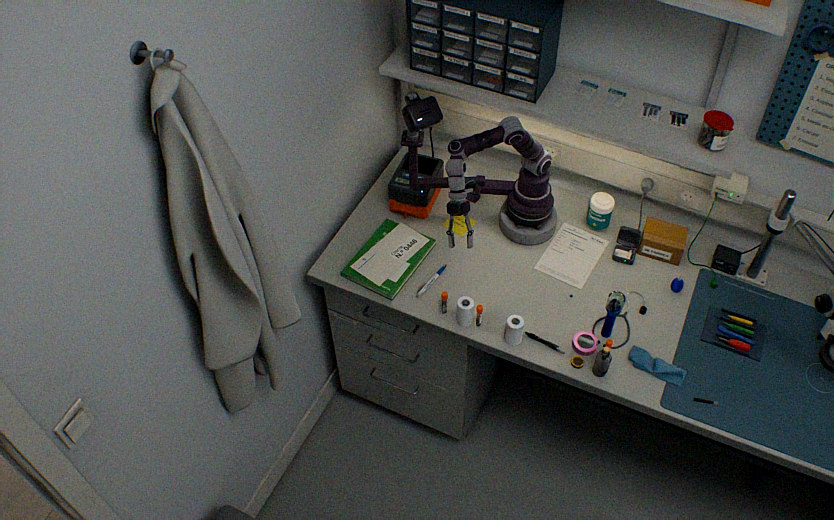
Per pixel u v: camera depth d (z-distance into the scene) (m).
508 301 1.988
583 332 1.893
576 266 2.061
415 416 2.474
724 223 2.066
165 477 1.782
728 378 1.805
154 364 1.589
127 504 1.655
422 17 1.804
